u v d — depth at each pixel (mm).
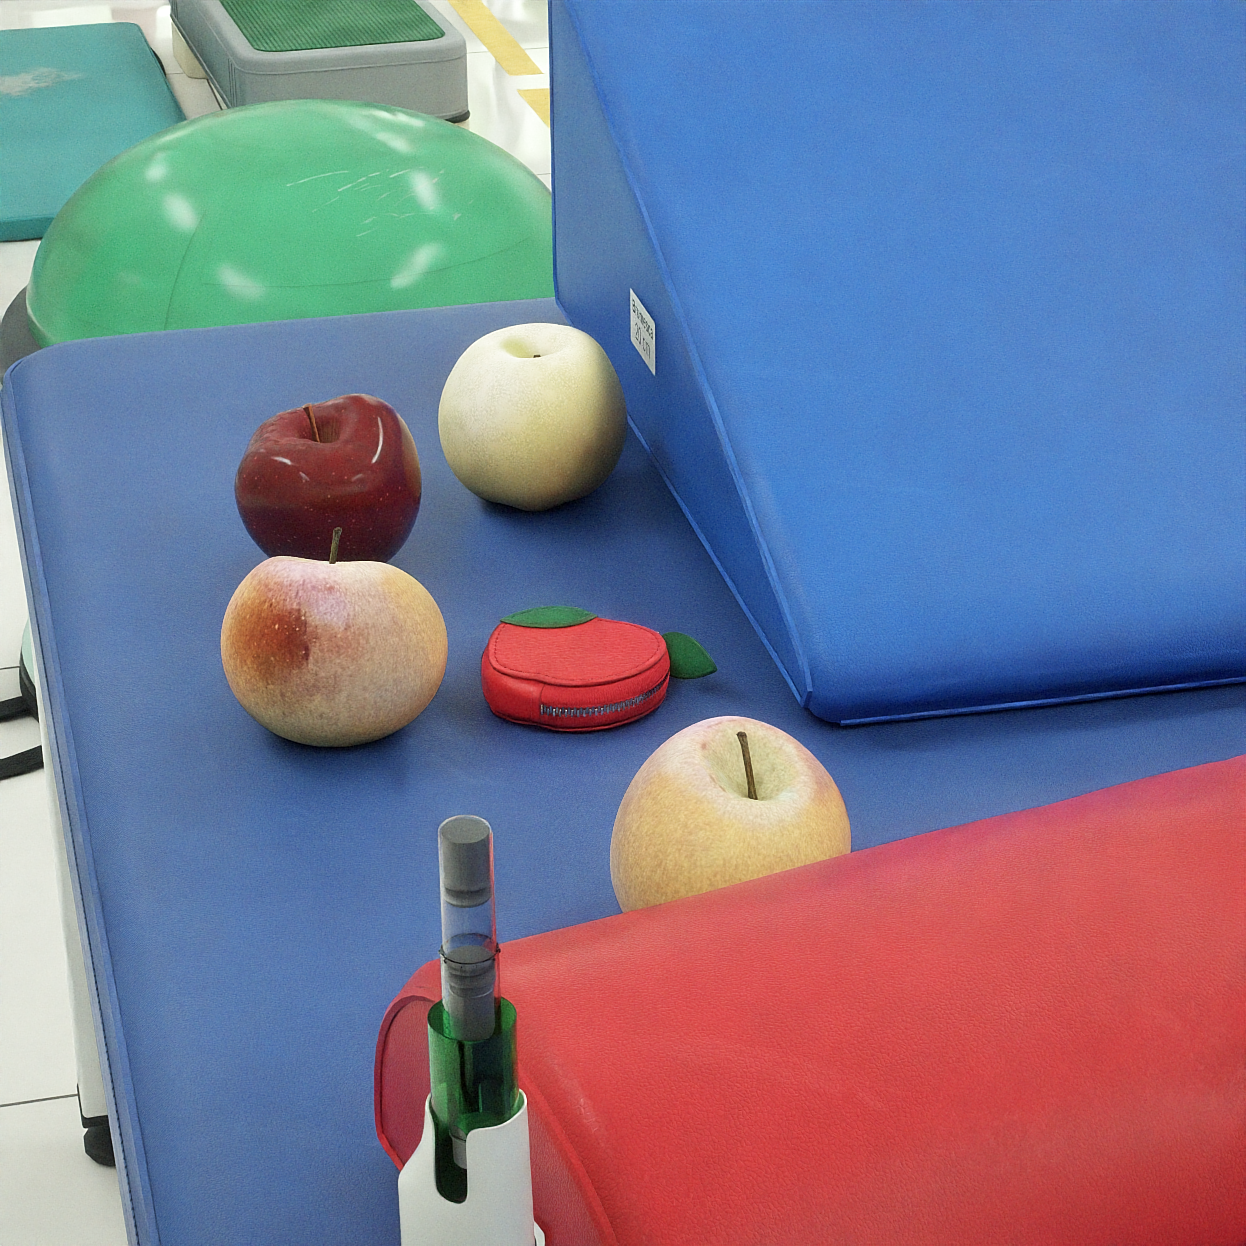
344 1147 830
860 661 1053
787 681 1077
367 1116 844
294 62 3374
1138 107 1329
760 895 777
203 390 1390
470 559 1206
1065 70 1347
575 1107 686
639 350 1286
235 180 2689
